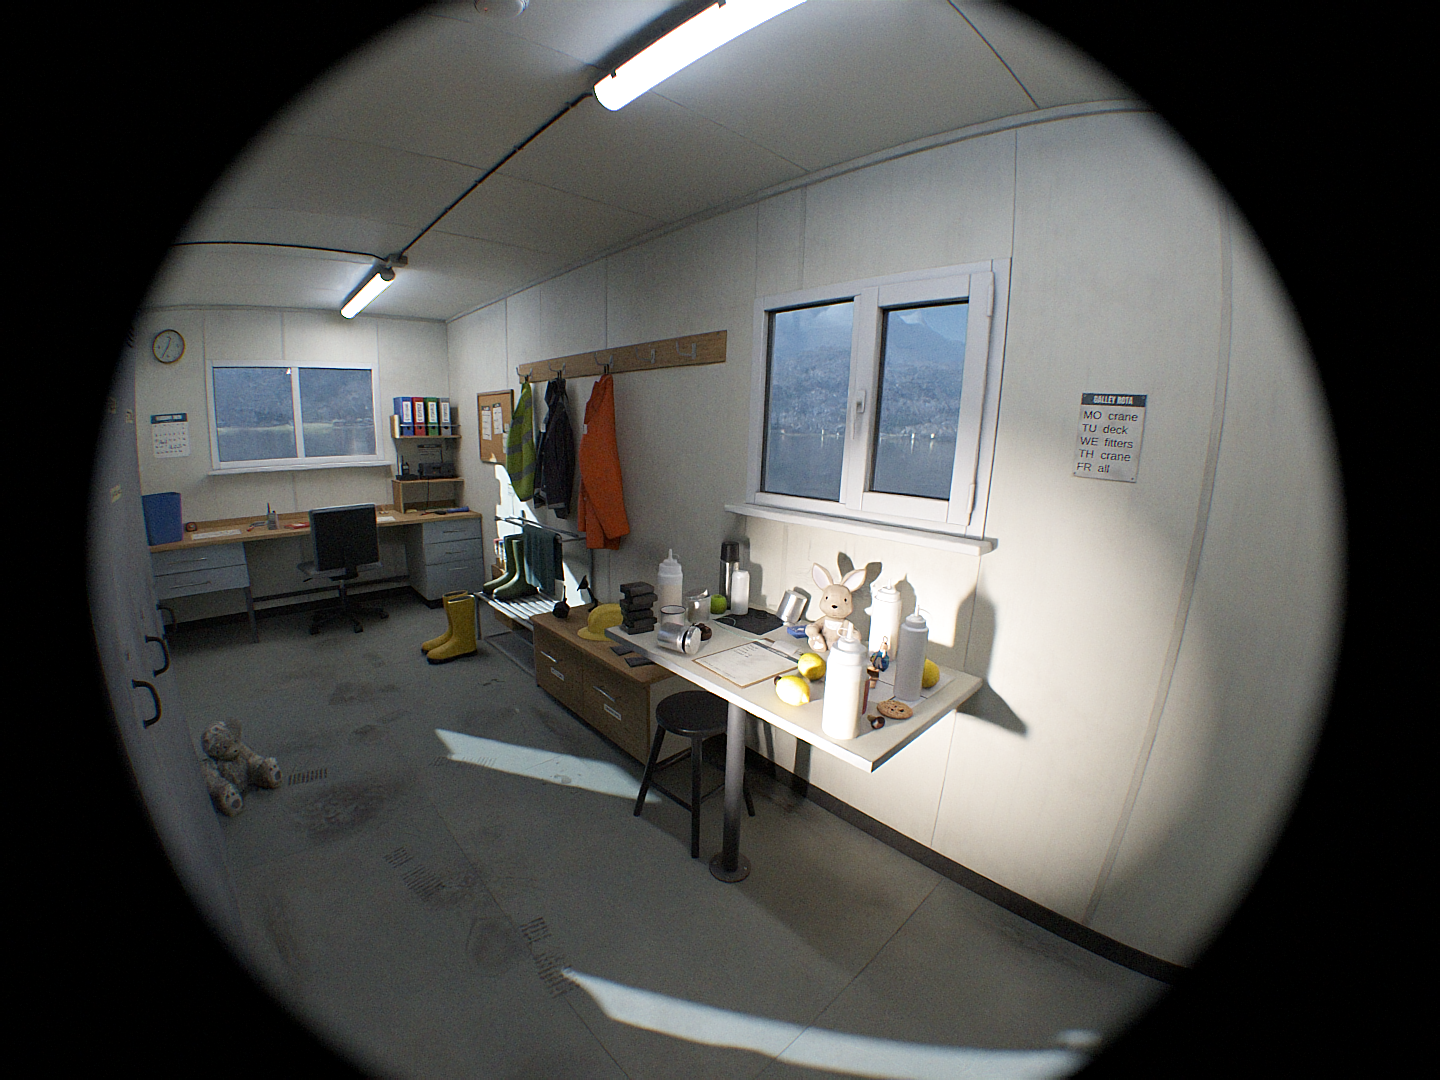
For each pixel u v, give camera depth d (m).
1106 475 1.263
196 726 2.313
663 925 1.531
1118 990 1.234
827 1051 1.162
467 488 4.402
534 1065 1.095
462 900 1.565
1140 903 1.287
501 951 1.402
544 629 2.755
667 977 1.361
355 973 1.263
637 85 1.118
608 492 2.667
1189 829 1.194
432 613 4.086
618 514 2.685
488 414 3.859
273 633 3.521
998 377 1.414
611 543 2.820
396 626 3.787
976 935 1.486
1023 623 1.464
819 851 1.850
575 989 1.309
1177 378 1.121
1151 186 1.069
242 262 2.392
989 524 1.497
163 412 3.101
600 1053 1.142
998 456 1.453
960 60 1.046
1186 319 1.084
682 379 2.332
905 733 1.265
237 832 1.698
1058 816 1.444
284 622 3.736
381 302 3.573
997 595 1.507
